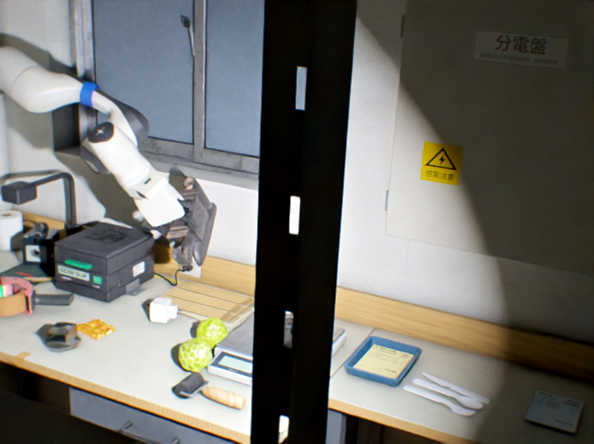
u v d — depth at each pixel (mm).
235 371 1829
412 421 1713
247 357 1871
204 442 1716
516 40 1652
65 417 395
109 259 2155
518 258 1782
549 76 1643
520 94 1679
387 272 2099
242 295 2268
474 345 2013
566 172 1682
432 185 1824
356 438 2240
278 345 331
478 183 1774
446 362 1968
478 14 1672
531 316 1956
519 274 1939
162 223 1985
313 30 249
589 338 1906
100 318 2105
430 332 2059
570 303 1903
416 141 1812
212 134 2360
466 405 1771
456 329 2023
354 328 2121
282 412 340
